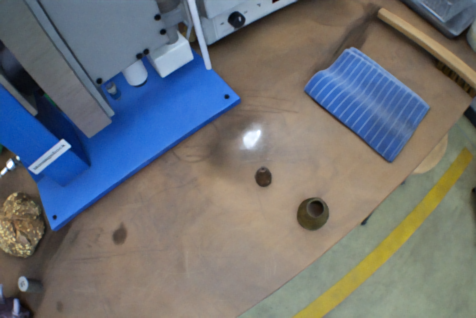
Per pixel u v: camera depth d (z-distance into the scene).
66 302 0.376
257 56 0.518
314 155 0.431
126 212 0.427
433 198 1.236
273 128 0.456
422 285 1.084
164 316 0.361
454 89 0.451
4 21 0.196
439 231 1.169
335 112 0.443
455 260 1.096
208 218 0.411
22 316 0.340
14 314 0.329
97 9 0.265
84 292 0.382
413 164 0.407
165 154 0.458
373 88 0.458
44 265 0.403
